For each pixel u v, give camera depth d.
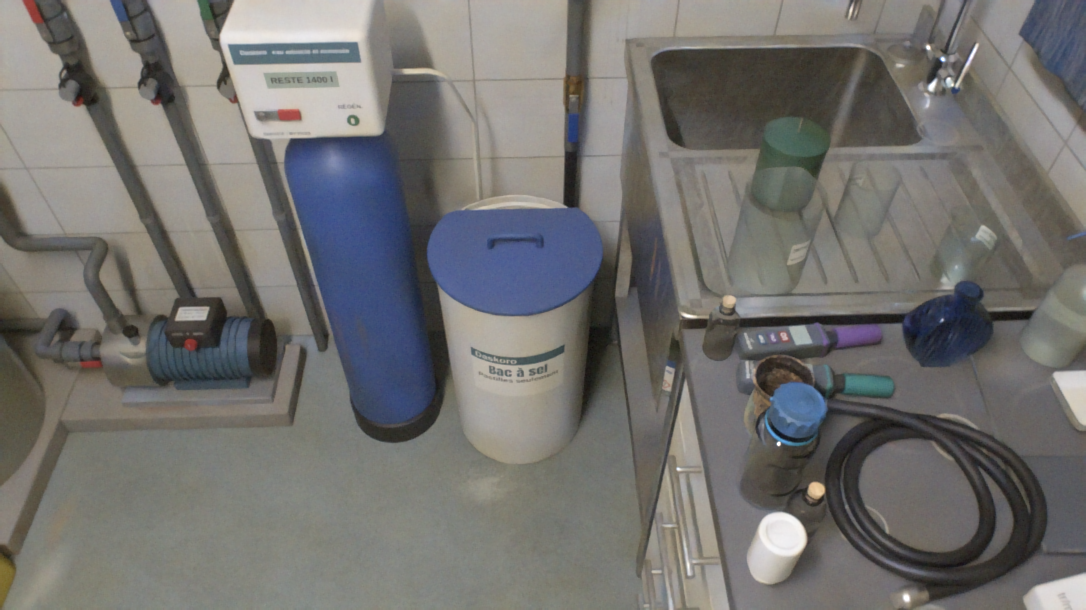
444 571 1.810
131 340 1.898
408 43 1.603
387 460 1.997
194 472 1.975
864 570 0.879
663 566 1.165
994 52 1.385
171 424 2.035
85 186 1.842
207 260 2.030
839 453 0.956
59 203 1.876
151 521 1.889
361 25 1.204
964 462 0.944
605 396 2.123
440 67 1.645
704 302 1.131
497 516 1.898
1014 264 1.189
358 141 1.427
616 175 1.871
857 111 1.644
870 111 1.592
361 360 1.794
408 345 1.801
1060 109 1.220
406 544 1.852
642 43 1.574
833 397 1.028
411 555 1.835
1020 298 1.136
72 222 1.921
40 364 2.116
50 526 1.881
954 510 0.925
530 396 1.768
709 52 1.573
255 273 2.070
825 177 1.319
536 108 1.727
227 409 2.024
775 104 1.662
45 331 2.021
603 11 1.566
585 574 1.806
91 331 2.190
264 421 2.039
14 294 2.097
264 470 1.978
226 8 1.478
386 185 1.479
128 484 1.953
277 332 2.246
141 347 1.915
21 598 1.769
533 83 1.681
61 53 1.512
